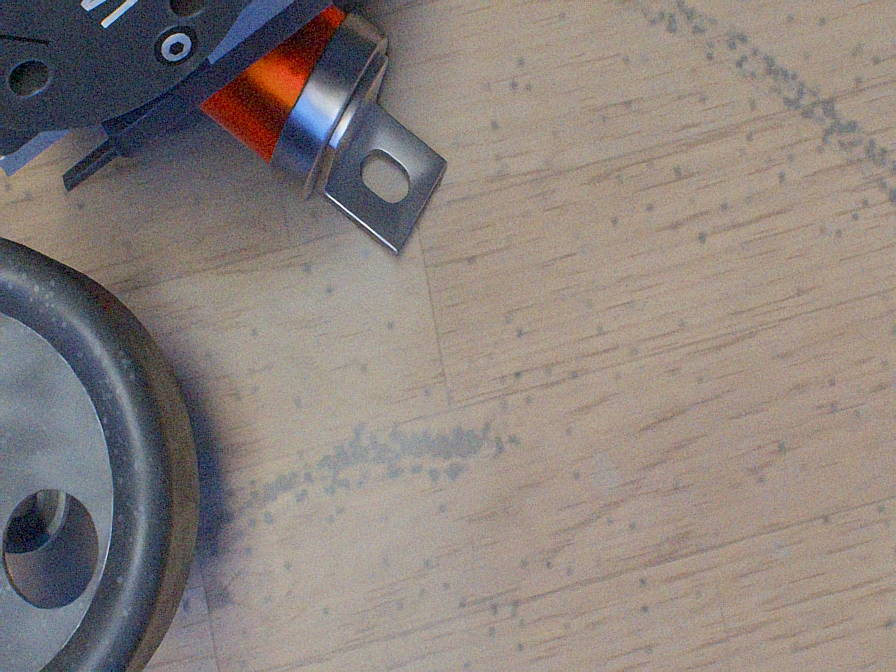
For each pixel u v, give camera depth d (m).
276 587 0.624
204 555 0.624
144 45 0.406
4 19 0.392
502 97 0.627
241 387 0.625
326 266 0.626
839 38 0.628
